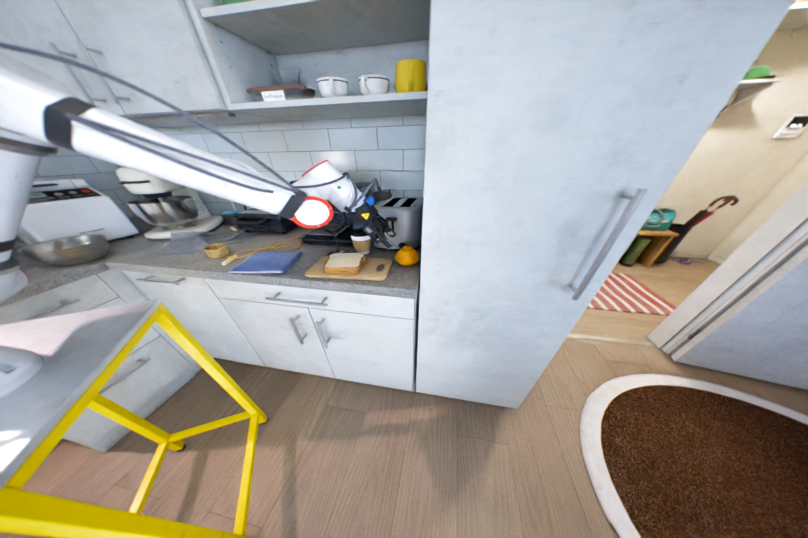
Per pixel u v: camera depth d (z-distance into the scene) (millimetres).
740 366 1155
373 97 606
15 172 348
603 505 762
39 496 289
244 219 1006
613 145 371
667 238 2085
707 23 283
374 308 722
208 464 884
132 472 866
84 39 634
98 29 613
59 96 261
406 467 866
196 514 762
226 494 805
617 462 867
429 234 529
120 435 968
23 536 724
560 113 359
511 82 348
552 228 469
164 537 429
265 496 799
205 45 606
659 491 792
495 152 407
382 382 1011
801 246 875
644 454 888
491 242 513
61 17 613
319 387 1167
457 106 378
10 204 363
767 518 730
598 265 454
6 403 341
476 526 727
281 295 771
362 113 797
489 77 350
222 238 957
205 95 662
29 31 647
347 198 564
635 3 284
